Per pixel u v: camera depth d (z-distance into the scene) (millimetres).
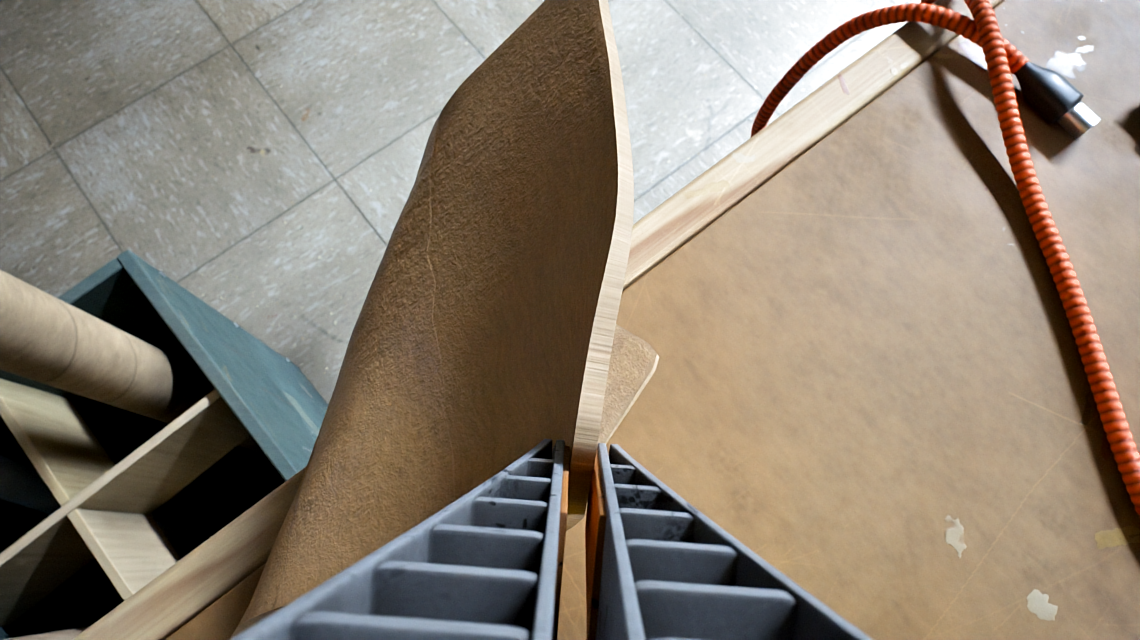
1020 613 231
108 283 619
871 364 255
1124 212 276
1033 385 254
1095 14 304
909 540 237
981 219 273
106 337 523
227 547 231
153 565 606
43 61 1157
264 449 573
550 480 114
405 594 75
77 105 1135
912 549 236
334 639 62
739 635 76
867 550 236
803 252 267
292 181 1106
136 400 580
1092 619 231
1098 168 281
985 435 248
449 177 214
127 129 1125
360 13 1201
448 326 191
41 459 575
